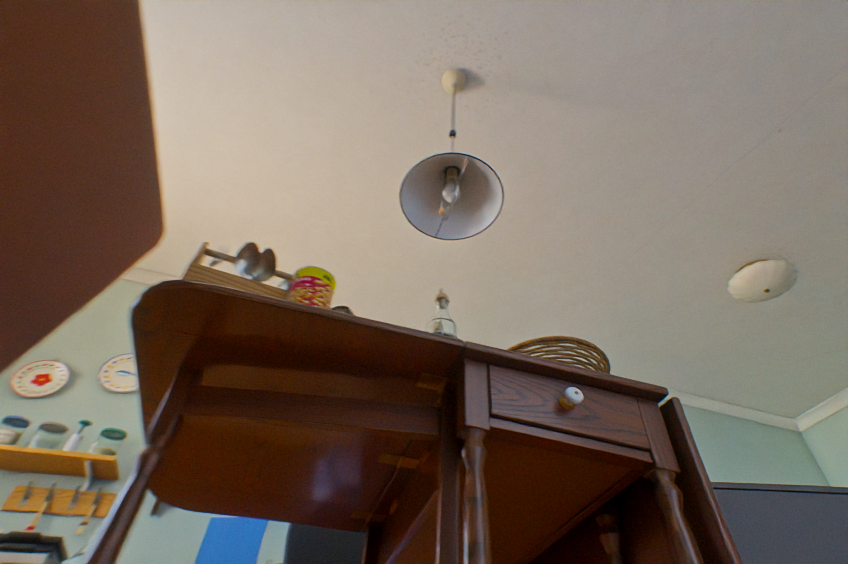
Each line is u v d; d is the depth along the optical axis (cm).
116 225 77.4
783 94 246.8
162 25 235.6
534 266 322.1
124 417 281.8
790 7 223.7
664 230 299.9
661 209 290.0
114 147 70.7
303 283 89.0
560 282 330.8
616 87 244.6
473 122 257.7
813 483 393.0
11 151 57.5
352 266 328.0
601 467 88.5
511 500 99.0
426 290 340.4
